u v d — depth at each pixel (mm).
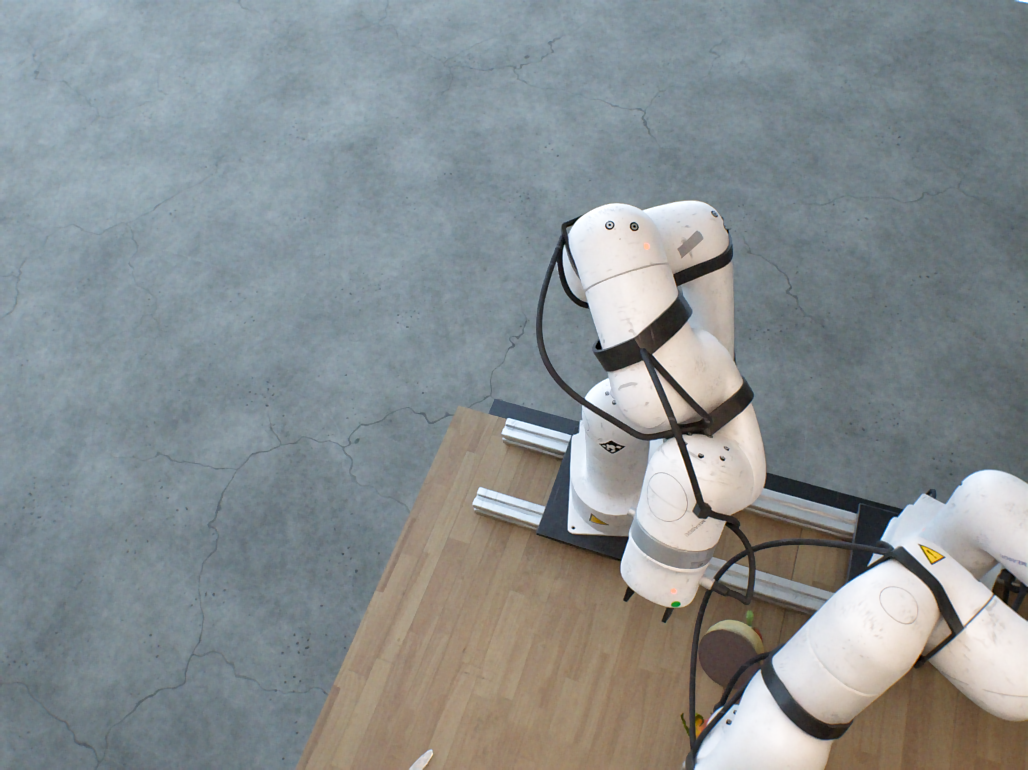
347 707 1069
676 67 3082
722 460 685
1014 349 2318
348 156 2983
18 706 2034
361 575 2138
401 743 1039
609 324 704
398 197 2850
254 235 2816
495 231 2727
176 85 3299
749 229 2635
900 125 2821
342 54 3305
